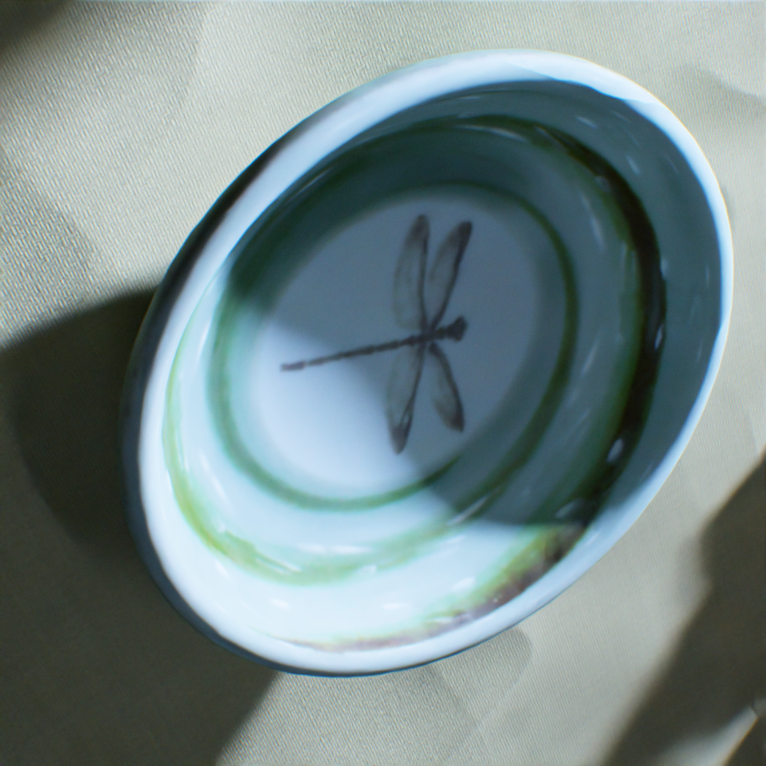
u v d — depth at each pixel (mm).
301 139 241
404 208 272
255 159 243
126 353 274
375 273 275
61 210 258
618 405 302
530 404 301
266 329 270
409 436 293
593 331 298
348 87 271
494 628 299
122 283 268
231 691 315
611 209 286
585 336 298
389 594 297
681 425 299
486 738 351
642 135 269
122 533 289
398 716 337
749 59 305
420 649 294
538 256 288
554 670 352
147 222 266
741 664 378
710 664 373
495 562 303
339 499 291
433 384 290
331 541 292
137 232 266
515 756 358
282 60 264
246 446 278
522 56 252
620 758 373
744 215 321
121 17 249
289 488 285
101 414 277
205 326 262
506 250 285
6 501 276
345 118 242
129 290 269
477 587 301
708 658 372
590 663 356
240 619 275
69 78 250
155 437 252
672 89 300
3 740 296
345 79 270
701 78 302
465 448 299
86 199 259
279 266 266
